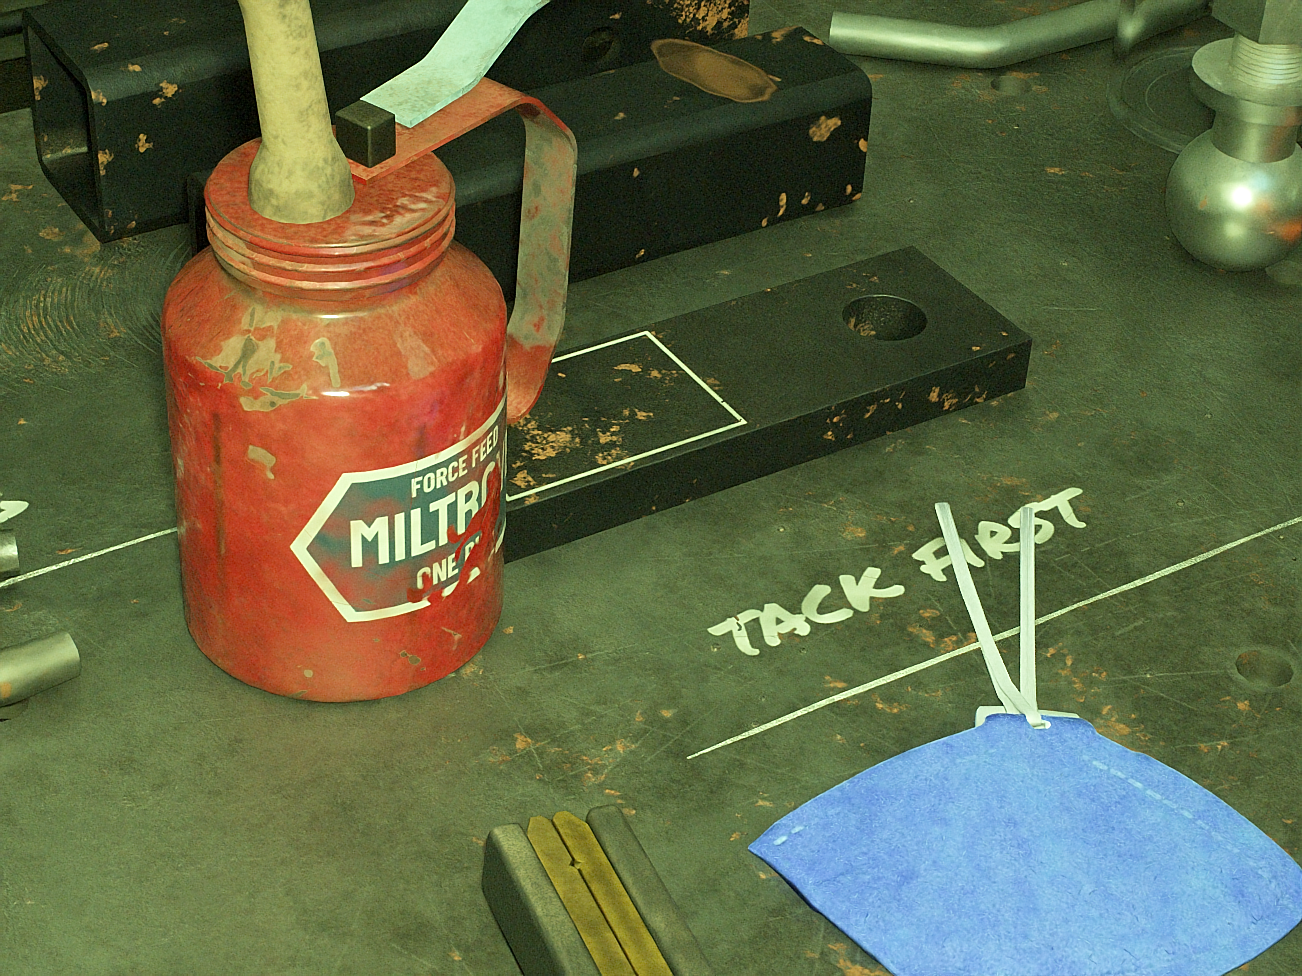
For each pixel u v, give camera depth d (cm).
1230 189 84.3
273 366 61.7
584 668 68.9
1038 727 67.4
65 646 66.6
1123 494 76.4
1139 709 68.5
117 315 81.9
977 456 77.7
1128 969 60.7
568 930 57.4
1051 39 98.5
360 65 86.4
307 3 58.5
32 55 86.2
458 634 67.7
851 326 81.6
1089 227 89.0
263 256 61.0
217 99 84.1
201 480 64.5
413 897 61.8
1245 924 62.0
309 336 61.8
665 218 84.7
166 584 71.1
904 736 67.3
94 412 77.6
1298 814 65.5
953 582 72.6
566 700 67.9
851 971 60.5
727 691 68.4
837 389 76.9
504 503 68.2
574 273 83.9
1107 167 92.6
